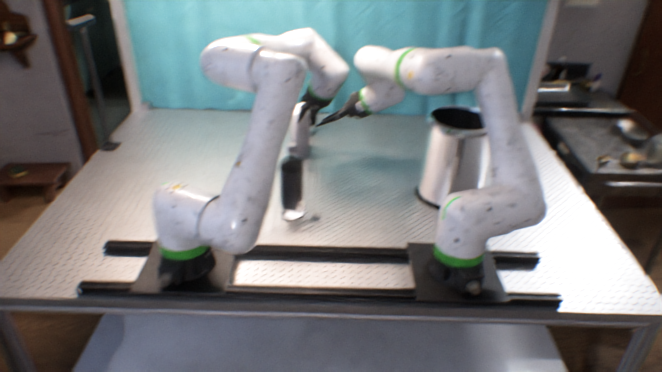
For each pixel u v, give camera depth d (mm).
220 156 2079
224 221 1234
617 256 1596
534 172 1378
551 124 2454
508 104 1409
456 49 1402
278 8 2238
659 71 2889
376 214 1755
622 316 1392
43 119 3235
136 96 2398
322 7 2229
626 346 2390
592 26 2899
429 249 1540
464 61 1382
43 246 1560
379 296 1379
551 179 1994
